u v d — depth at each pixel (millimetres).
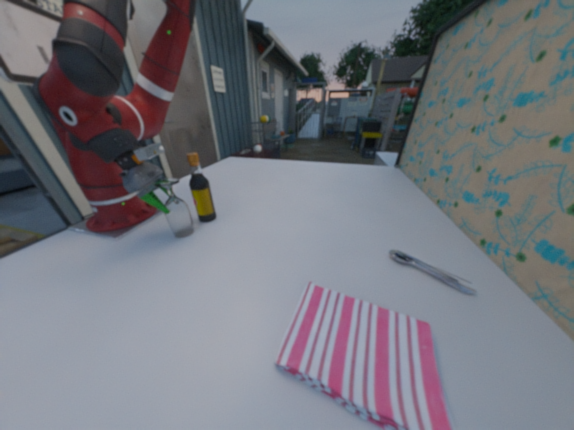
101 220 603
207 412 242
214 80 2619
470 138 609
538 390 258
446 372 276
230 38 2896
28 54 400
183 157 2255
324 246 532
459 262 472
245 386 264
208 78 2531
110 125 415
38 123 1113
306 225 629
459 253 502
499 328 331
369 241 550
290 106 6759
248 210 725
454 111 711
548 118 393
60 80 317
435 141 816
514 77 482
